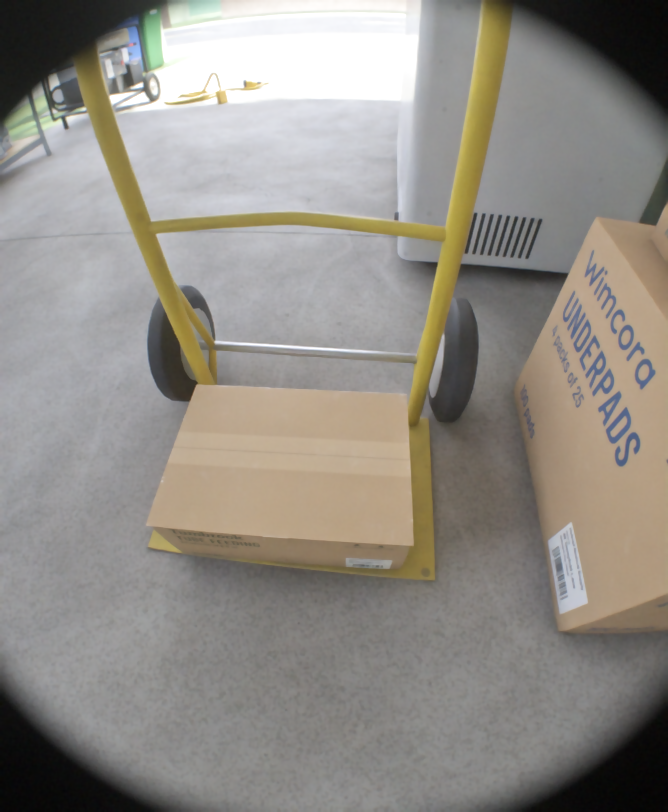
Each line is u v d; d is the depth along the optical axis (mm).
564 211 765
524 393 653
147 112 2118
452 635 466
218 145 1599
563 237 811
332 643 464
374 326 826
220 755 387
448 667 444
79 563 521
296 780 372
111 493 591
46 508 573
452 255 397
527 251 850
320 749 393
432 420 672
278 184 1297
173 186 1325
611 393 402
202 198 1245
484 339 798
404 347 785
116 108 2299
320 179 1317
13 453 636
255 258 999
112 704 413
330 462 480
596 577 395
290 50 3706
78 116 2294
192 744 392
